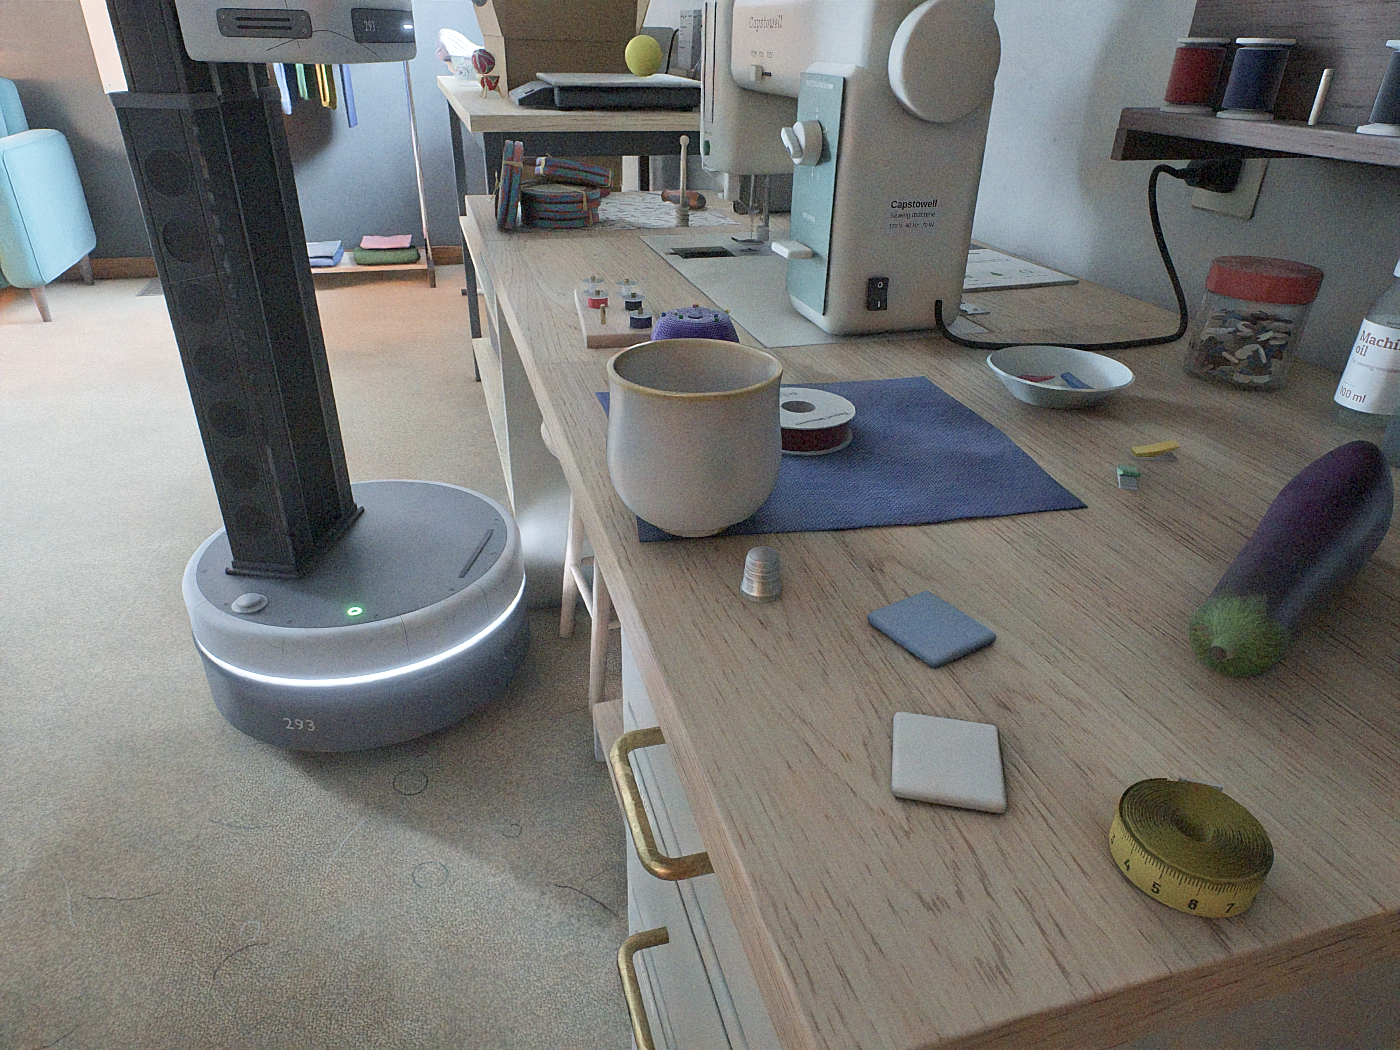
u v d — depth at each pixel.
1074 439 0.588
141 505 2.084
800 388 0.605
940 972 0.250
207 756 1.376
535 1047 0.993
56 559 1.868
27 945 1.089
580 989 1.054
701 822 0.324
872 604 0.412
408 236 3.985
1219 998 0.266
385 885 1.176
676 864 0.412
